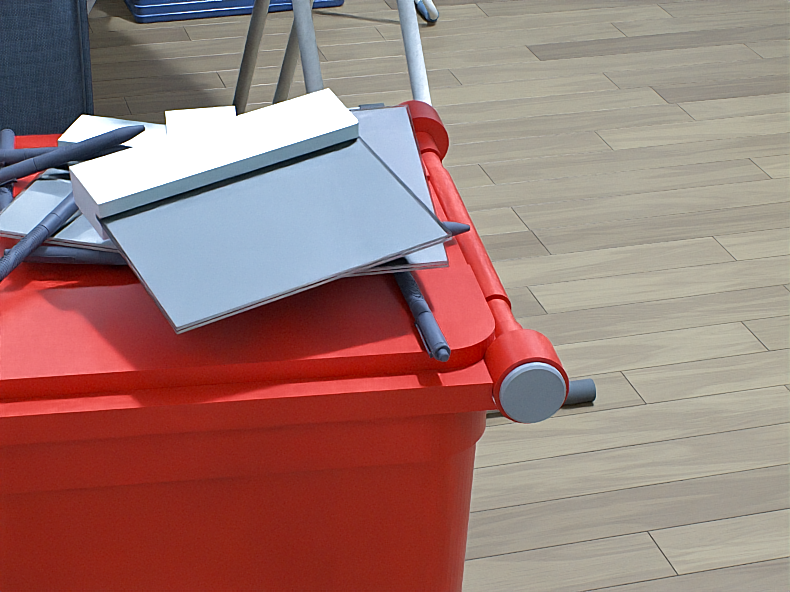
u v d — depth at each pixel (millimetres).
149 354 1067
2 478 1054
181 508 1092
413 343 1085
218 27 2860
